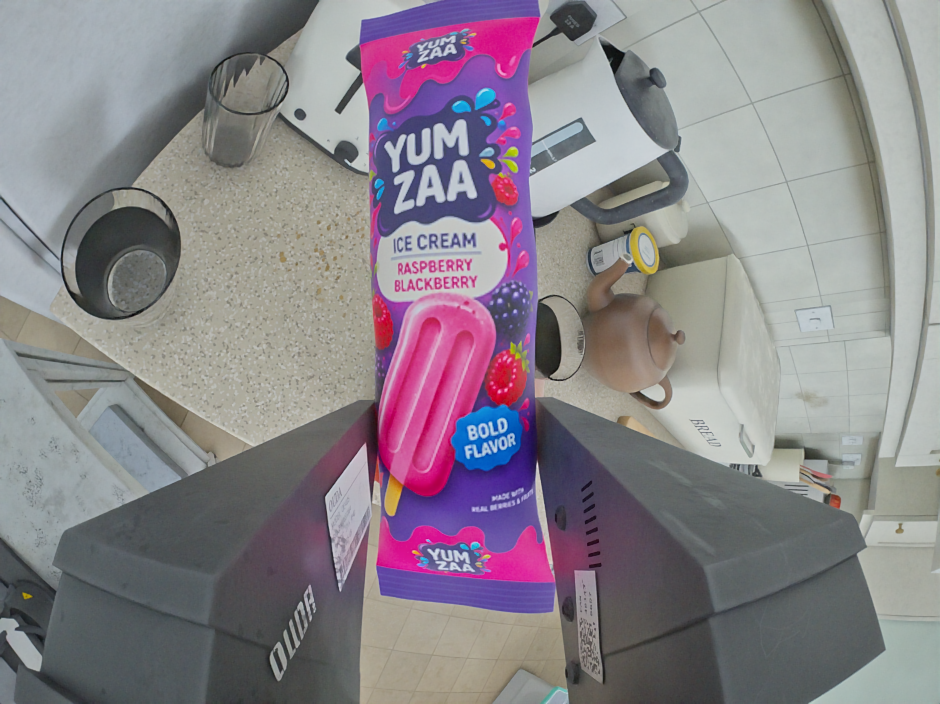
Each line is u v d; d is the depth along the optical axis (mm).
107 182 284
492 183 95
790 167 464
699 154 538
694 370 557
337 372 375
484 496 101
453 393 99
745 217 593
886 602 812
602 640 54
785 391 971
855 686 844
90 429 639
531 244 102
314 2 424
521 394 102
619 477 56
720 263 612
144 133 297
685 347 589
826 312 655
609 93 325
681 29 378
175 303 288
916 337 277
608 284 516
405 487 104
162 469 739
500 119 94
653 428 707
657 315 502
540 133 390
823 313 662
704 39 374
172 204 286
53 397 269
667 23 380
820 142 398
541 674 1716
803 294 659
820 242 539
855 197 427
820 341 736
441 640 1399
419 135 94
